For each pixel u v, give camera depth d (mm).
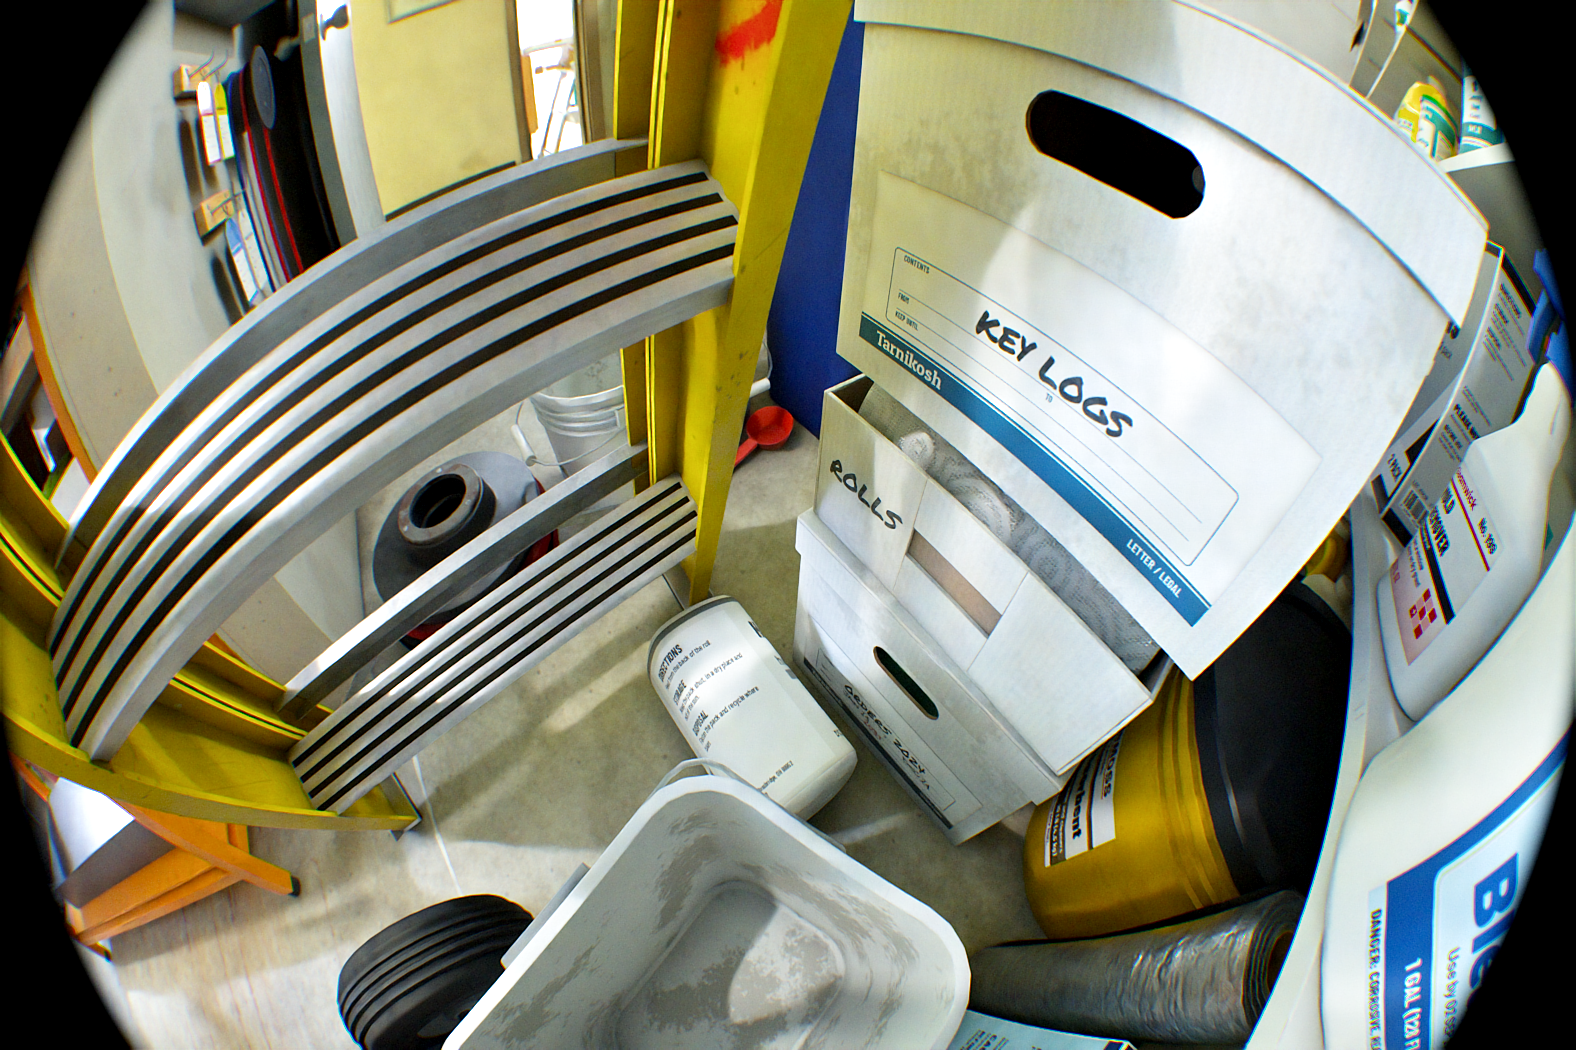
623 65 195
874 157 253
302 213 724
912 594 408
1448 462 128
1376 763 90
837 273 693
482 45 1864
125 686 62
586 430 679
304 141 719
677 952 449
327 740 312
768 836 328
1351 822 84
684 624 555
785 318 850
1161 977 166
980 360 262
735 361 284
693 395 389
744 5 148
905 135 228
